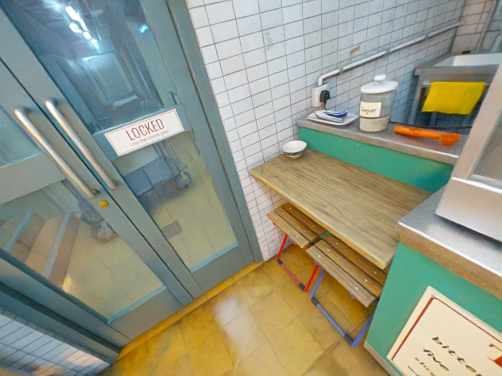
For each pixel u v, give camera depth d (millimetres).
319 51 917
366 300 710
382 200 651
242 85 815
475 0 1226
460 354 454
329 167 861
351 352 947
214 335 1134
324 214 660
